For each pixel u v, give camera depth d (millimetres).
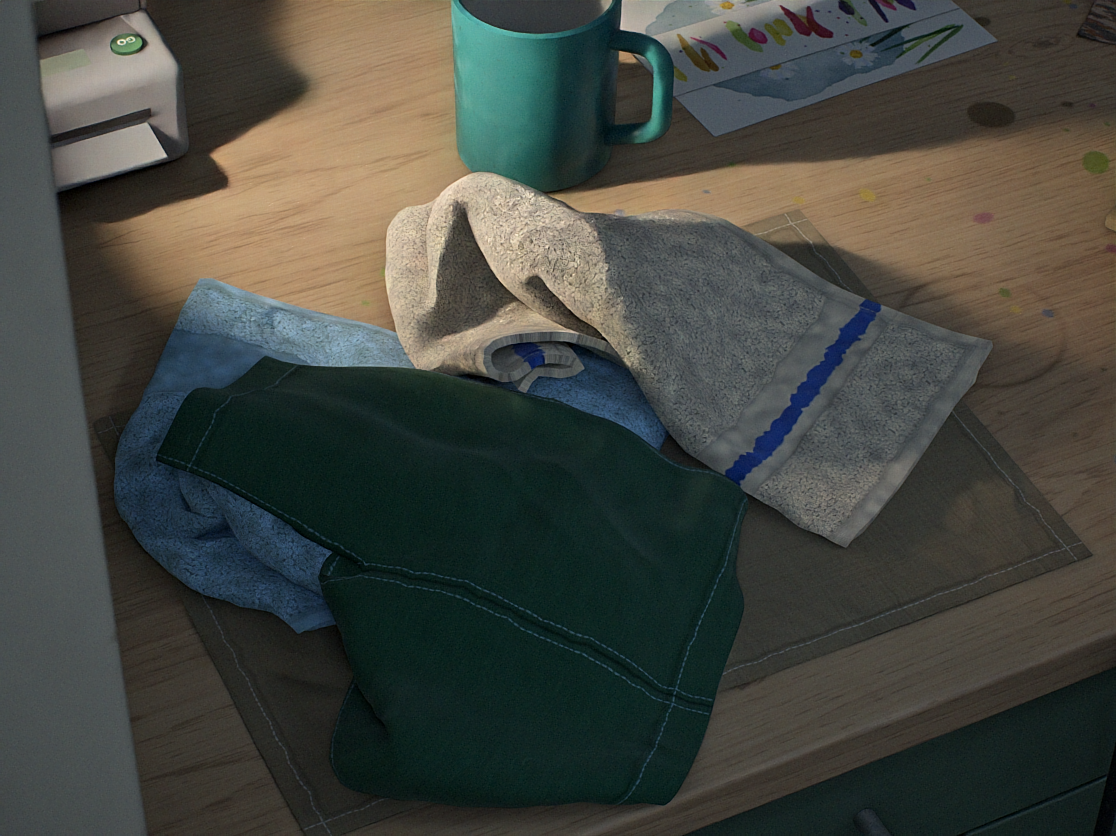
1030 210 1340
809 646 1126
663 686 1103
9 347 462
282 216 1329
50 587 502
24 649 509
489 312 1253
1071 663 1134
